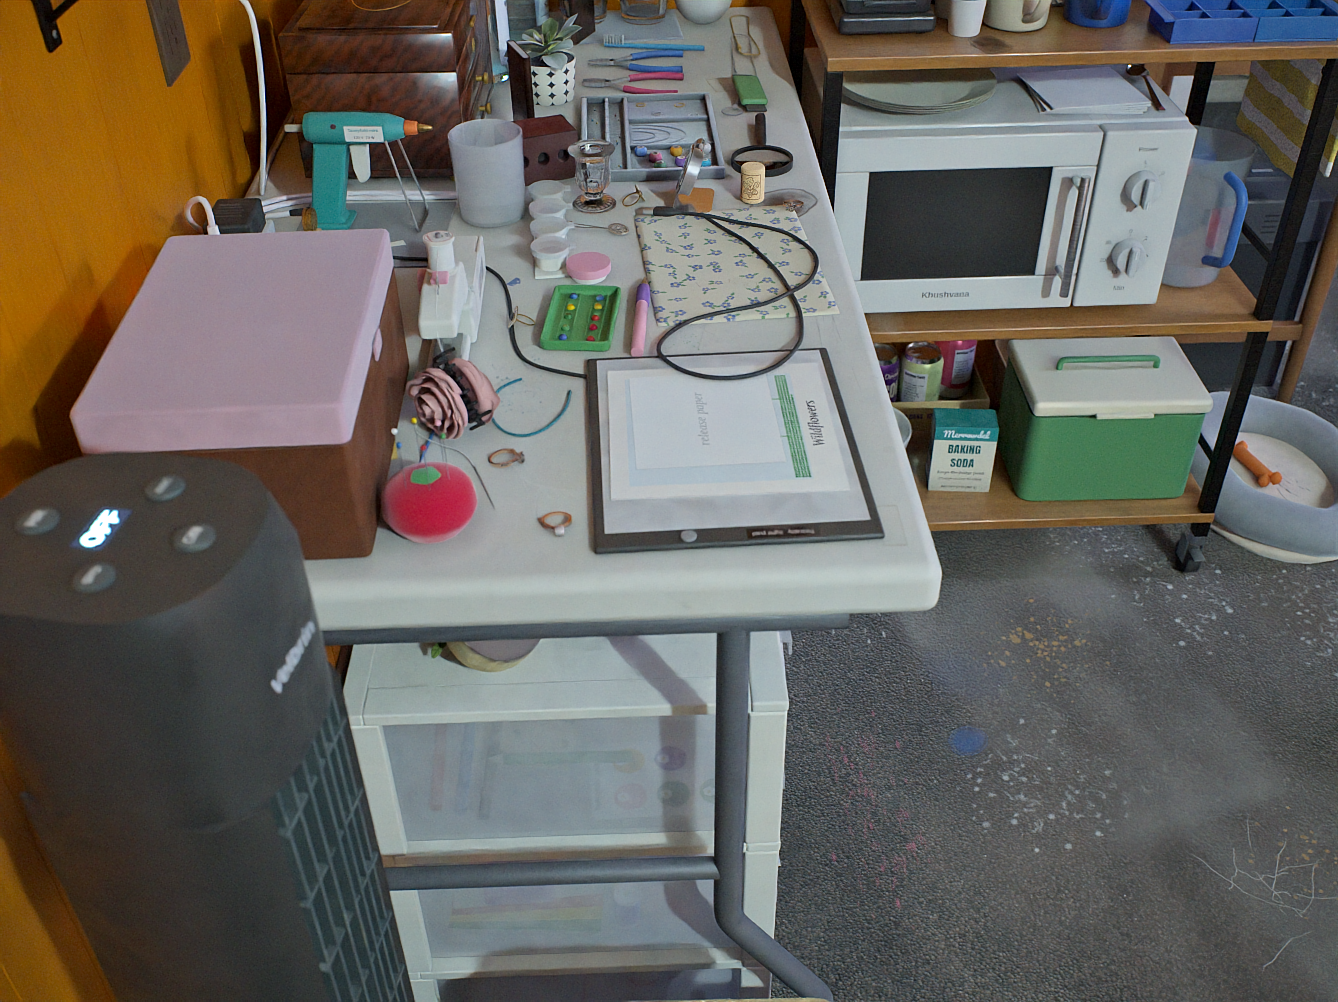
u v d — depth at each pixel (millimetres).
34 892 892
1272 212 2188
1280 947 1489
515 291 1196
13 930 861
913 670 1845
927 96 1657
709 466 964
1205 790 1668
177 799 632
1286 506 1977
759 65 1652
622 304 1174
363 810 792
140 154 1124
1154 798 1659
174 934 704
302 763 684
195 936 701
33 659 586
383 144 1358
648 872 1093
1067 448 1888
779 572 884
